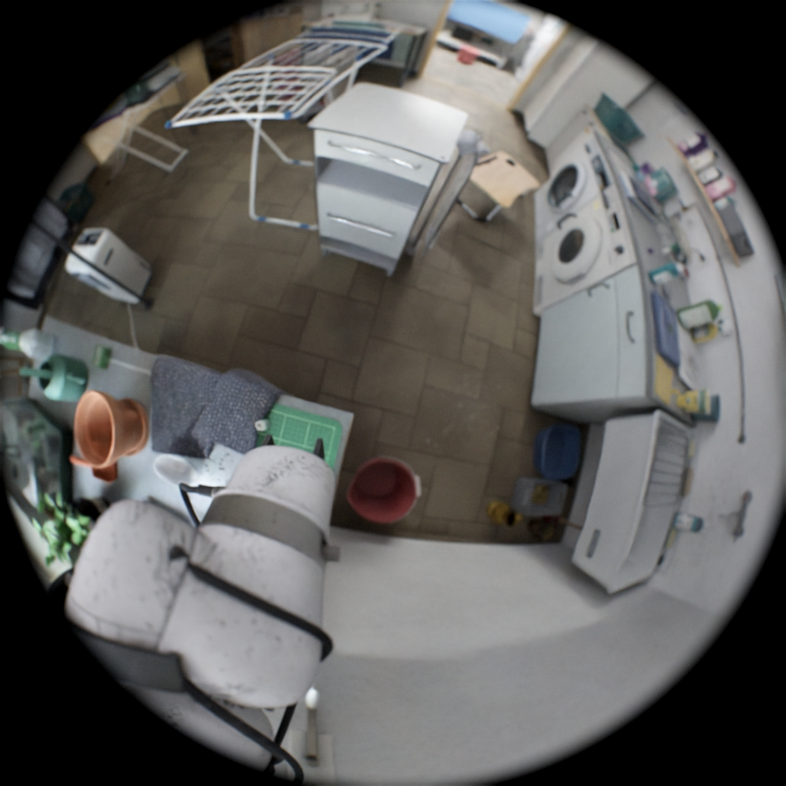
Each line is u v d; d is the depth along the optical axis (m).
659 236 0.867
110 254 0.734
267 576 0.091
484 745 0.171
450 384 1.490
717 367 0.706
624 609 0.599
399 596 0.753
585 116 1.188
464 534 1.443
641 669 0.247
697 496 0.686
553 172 1.771
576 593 0.803
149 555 0.058
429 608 0.704
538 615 0.667
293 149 1.412
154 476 0.433
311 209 1.408
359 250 1.327
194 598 0.060
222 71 1.284
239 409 0.488
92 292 1.033
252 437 0.482
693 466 0.756
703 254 0.735
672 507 0.755
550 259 1.432
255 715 0.057
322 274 1.395
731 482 0.513
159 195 1.175
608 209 0.961
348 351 1.394
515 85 2.200
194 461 0.461
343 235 1.158
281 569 0.098
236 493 0.122
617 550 0.701
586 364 1.101
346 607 0.631
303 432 0.513
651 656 0.278
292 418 0.511
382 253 1.237
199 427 0.446
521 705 0.271
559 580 0.942
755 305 0.437
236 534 0.100
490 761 0.125
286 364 1.325
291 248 1.369
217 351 1.251
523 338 1.616
